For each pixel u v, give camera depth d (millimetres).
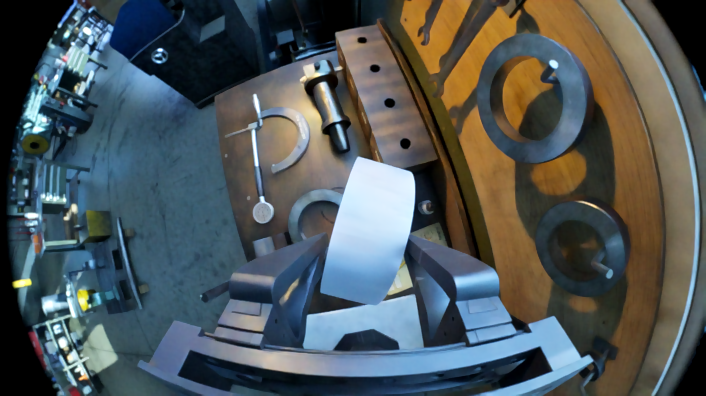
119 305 1194
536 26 145
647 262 96
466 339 57
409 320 532
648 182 89
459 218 461
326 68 471
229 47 986
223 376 59
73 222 1066
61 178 866
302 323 97
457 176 535
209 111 1414
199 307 1373
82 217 1022
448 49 330
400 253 118
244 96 548
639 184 100
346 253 117
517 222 326
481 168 391
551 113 190
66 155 1312
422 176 556
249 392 1363
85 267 953
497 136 229
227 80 1270
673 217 67
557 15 111
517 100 236
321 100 481
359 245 117
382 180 132
